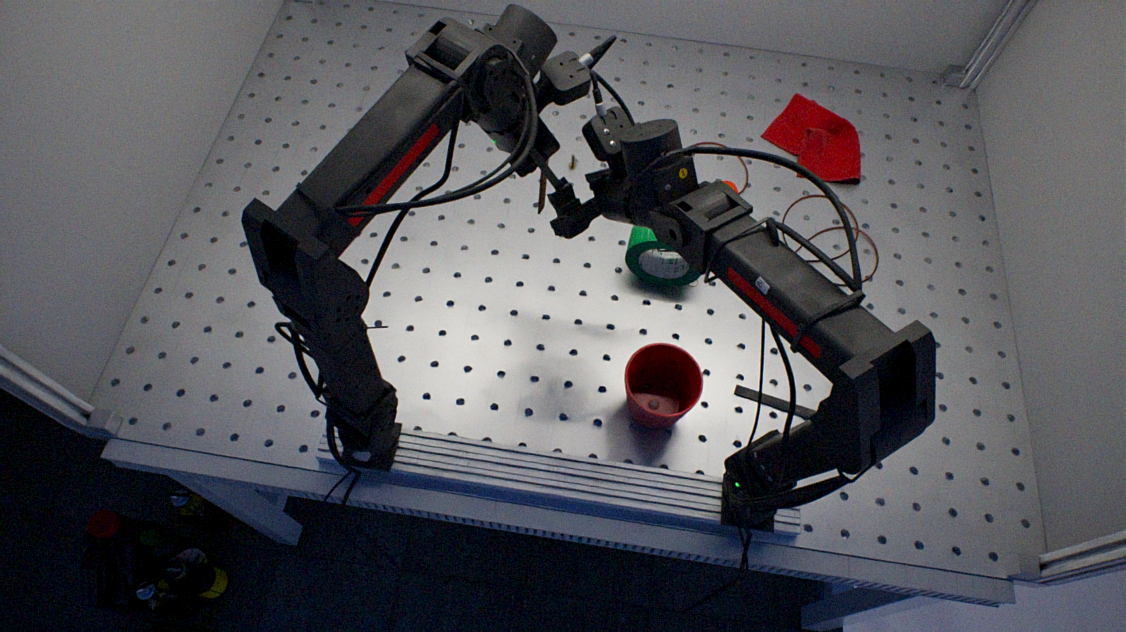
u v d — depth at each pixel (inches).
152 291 43.63
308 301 24.66
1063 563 35.20
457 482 38.51
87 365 39.77
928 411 23.82
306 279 23.59
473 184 23.74
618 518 38.13
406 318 43.25
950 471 39.79
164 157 43.88
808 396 41.63
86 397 40.06
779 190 48.67
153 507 71.23
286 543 68.72
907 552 37.70
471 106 26.23
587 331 43.18
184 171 46.15
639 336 43.12
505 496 38.50
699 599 68.70
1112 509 33.71
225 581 66.93
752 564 37.80
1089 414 36.25
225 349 41.99
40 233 35.02
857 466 23.55
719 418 40.86
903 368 24.04
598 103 30.60
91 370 40.15
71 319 38.01
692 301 44.33
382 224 46.33
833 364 23.26
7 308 33.68
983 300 44.95
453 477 38.08
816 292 24.20
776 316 25.06
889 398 23.72
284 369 41.51
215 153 48.64
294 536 68.23
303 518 71.17
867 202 48.32
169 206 45.13
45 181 34.84
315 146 49.14
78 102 36.20
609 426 40.47
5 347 33.90
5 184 32.52
